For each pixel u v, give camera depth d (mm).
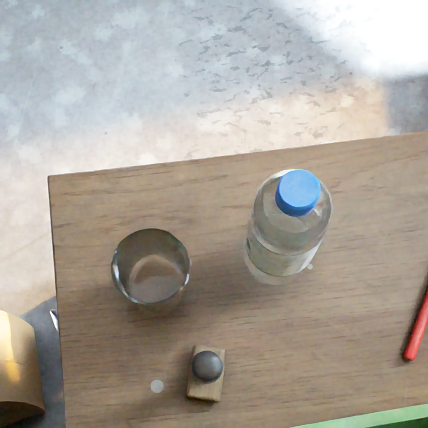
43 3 1783
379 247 857
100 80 1739
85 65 1748
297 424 824
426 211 862
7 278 1660
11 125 1729
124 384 841
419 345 834
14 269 1663
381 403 824
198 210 876
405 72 1705
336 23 1736
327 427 763
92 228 878
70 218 882
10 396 1386
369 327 840
